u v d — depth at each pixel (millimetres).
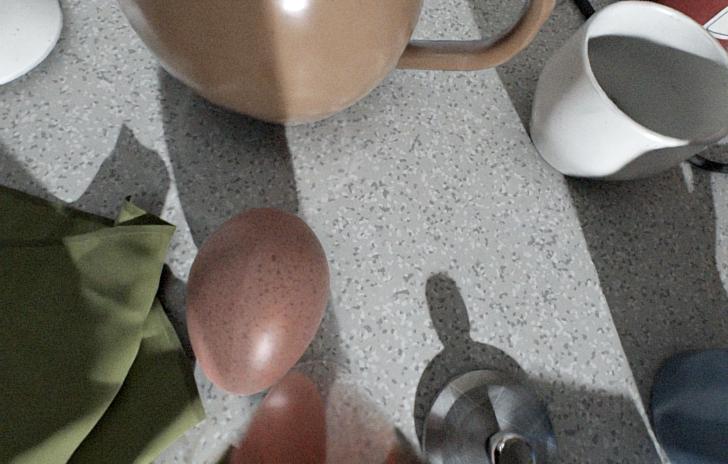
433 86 228
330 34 127
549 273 200
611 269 205
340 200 198
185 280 176
